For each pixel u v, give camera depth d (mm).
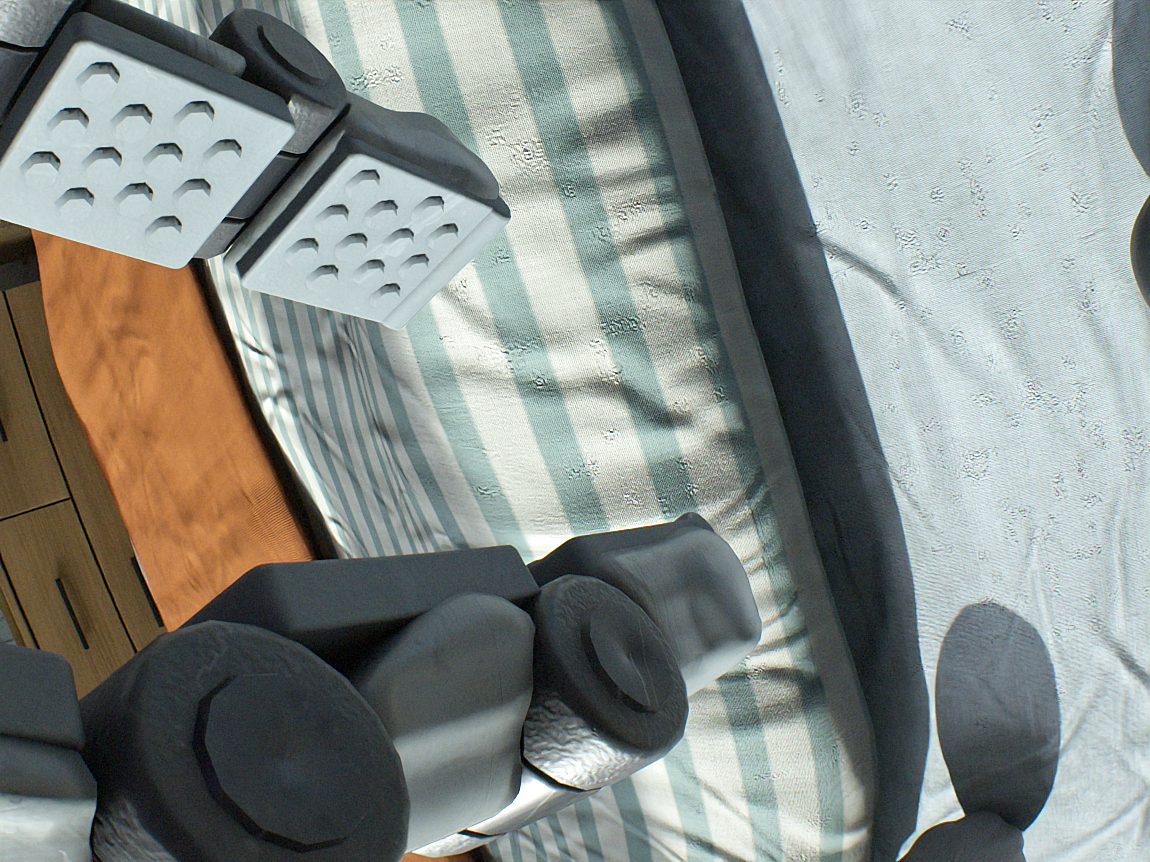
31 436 1860
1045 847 195
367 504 380
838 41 233
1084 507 189
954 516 227
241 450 486
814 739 224
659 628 56
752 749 232
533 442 235
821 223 251
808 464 271
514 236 228
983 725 220
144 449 706
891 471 244
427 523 290
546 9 225
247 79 75
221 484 541
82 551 1831
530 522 244
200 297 479
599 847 293
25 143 64
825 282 254
